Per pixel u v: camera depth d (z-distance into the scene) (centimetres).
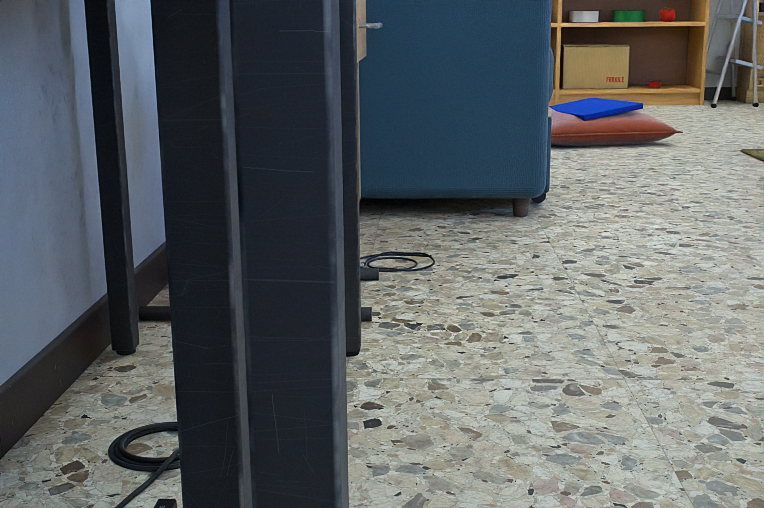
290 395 36.1
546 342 154.9
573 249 215.3
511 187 244.0
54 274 135.9
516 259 207.1
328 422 36.3
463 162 243.1
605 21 559.4
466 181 244.2
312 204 34.4
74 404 132.1
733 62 523.8
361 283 190.0
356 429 123.3
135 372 143.8
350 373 142.5
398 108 240.6
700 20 535.7
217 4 47.1
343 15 137.0
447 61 237.4
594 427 123.1
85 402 132.8
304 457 36.7
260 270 35.0
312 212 34.4
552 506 103.5
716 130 425.5
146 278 176.7
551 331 160.2
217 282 50.4
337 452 36.6
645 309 171.5
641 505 103.5
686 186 290.9
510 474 110.8
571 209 258.8
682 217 247.4
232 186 50.0
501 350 151.5
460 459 114.7
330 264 34.9
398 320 166.8
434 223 243.4
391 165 244.1
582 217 248.6
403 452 116.7
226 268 50.2
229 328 50.9
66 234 140.5
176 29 47.4
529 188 244.0
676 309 171.3
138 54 175.7
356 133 141.1
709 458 114.2
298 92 33.4
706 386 136.1
